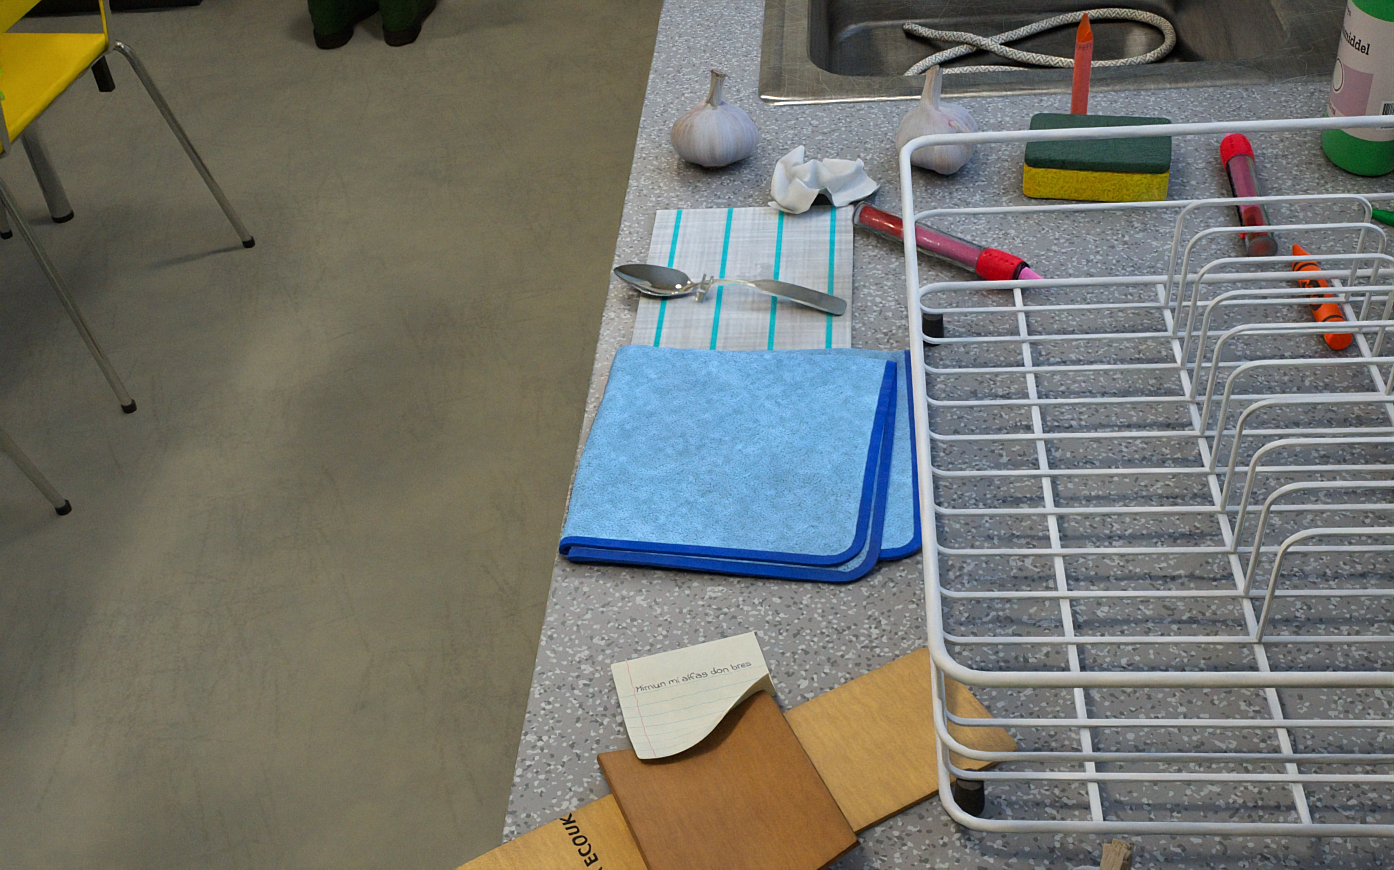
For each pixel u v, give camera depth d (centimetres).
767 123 119.9
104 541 229.1
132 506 234.6
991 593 77.0
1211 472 82.3
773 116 120.6
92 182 313.2
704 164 114.1
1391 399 73.9
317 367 257.4
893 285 101.9
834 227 107.1
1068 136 90.4
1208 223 103.9
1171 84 118.0
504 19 353.3
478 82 330.6
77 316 243.4
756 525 84.3
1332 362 76.4
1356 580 78.5
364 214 293.5
